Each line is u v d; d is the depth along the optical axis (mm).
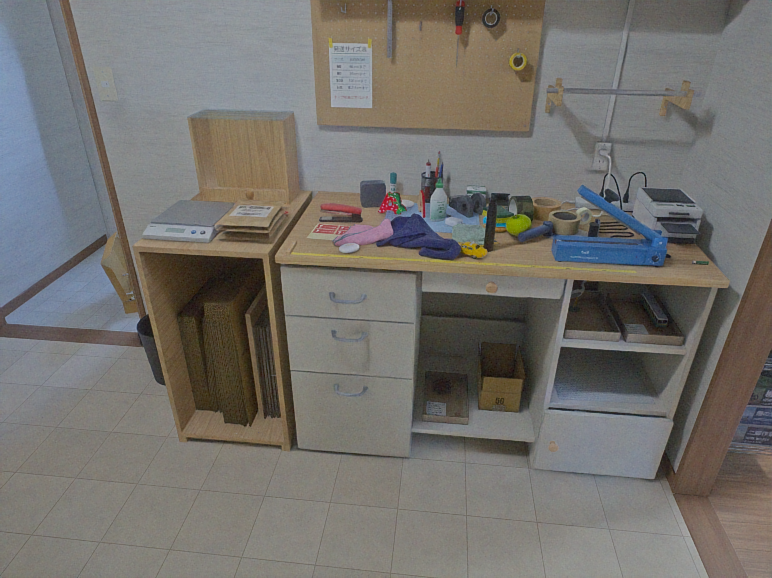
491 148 1977
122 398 2275
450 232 1768
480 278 1593
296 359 1806
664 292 1862
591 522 1761
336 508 1802
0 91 2719
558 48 1796
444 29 1781
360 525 1745
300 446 2001
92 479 1900
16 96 2822
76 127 3294
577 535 1719
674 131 1882
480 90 1860
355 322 1709
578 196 2028
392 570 1611
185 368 2033
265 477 1913
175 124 2062
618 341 1698
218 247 1656
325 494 1851
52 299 2990
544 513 1790
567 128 1915
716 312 1661
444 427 1972
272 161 2063
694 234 1680
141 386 2344
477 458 1998
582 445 1852
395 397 1839
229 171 2101
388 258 1597
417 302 1788
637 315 1835
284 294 1688
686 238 1690
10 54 2767
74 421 2153
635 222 1524
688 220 1689
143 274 1708
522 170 2004
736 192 1588
